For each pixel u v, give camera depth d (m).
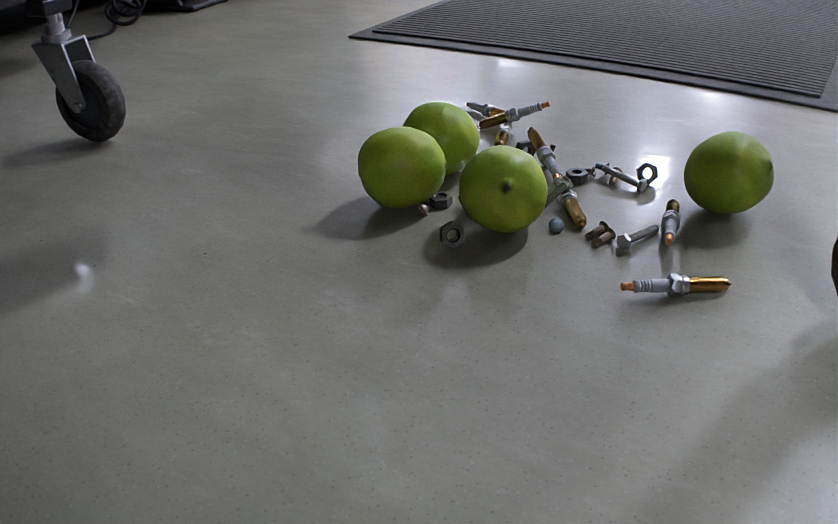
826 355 0.419
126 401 0.418
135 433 0.395
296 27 1.189
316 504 0.349
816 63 0.896
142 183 0.686
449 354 0.444
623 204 0.597
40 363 0.452
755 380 0.405
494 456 0.371
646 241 0.545
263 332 0.472
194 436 0.392
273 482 0.362
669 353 0.432
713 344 0.436
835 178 0.622
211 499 0.353
